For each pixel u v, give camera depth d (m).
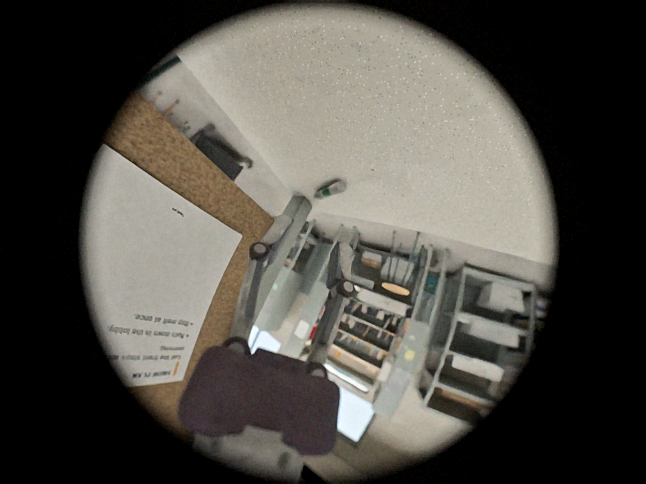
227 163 1.553
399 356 1.247
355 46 0.051
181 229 0.112
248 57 0.069
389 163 0.117
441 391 1.044
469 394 0.887
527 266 0.913
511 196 0.073
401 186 0.133
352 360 1.987
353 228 2.146
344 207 0.218
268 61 0.070
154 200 0.088
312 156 0.151
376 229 1.926
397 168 0.118
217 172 0.129
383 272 2.069
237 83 0.091
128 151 0.064
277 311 2.244
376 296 1.791
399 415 1.360
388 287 1.611
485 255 1.192
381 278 2.381
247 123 0.134
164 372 0.104
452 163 0.085
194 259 0.128
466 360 1.108
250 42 0.059
